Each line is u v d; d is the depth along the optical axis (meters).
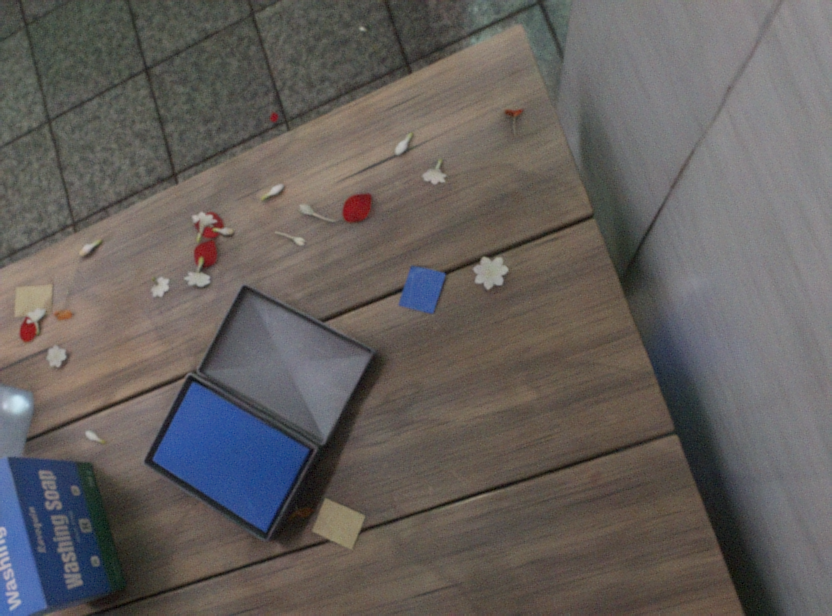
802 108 0.195
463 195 0.341
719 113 0.246
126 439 0.383
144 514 0.376
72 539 0.344
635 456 0.311
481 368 0.333
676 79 0.269
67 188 1.308
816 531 0.278
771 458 0.299
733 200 0.255
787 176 0.215
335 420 0.340
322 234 0.359
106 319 0.392
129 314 0.388
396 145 0.352
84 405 0.391
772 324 0.257
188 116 1.246
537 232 0.330
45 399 0.399
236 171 0.376
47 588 0.313
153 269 0.385
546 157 0.331
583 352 0.320
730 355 0.307
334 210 0.358
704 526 0.302
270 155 0.371
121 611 0.376
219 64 1.236
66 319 0.399
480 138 0.340
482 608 0.325
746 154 0.235
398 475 0.340
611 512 0.312
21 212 1.333
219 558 0.363
